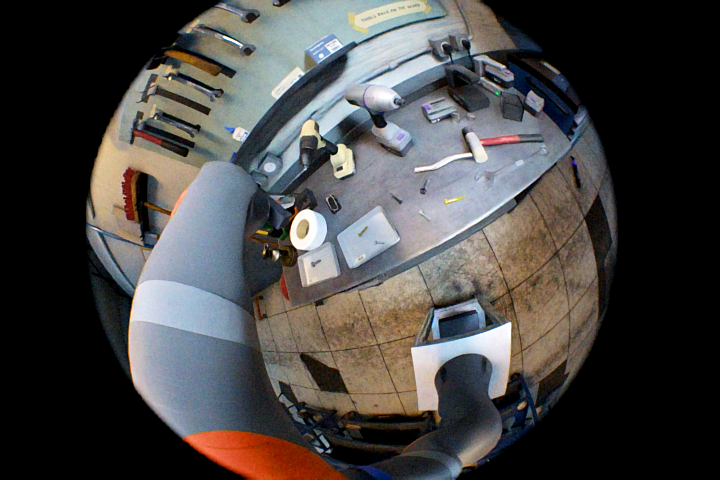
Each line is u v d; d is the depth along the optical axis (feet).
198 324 0.190
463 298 3.276
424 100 1.607
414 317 3.842
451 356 1.382
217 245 0.358
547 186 2.137
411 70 1.300
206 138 1.205
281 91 1.038
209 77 0.625
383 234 1.632
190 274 0.249
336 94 1.489
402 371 3.559
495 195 1.085
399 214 1.583
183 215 0.307
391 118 1.841
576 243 1.306
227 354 0.199
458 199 1.259
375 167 1.835
